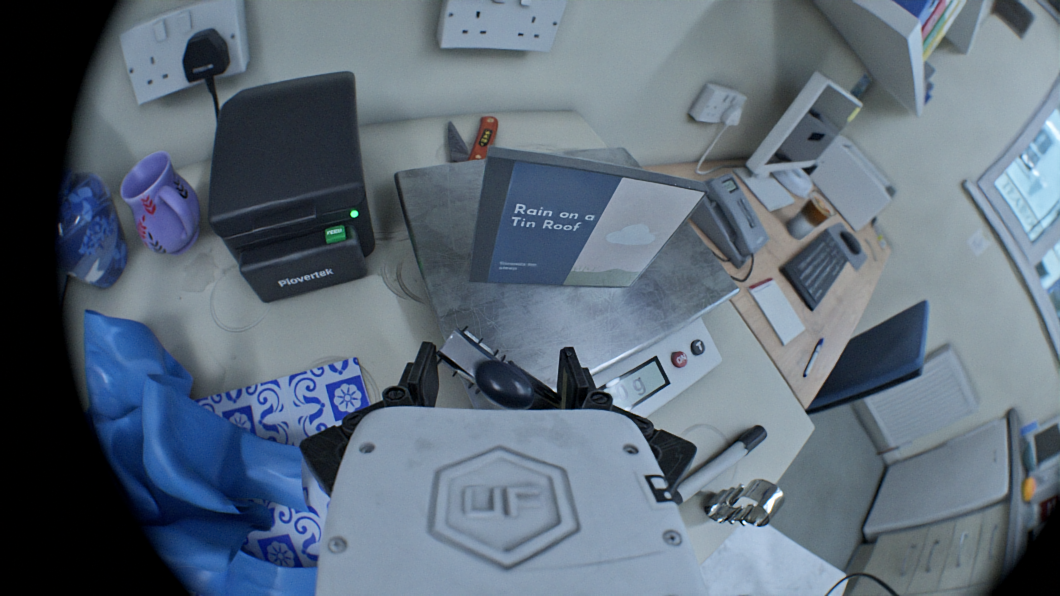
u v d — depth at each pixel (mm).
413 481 69
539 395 161
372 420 88
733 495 209
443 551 51
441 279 247
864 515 1077
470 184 318
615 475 85
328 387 193
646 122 692
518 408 127
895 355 617
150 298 137
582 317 271
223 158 150
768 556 269
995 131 740
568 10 396
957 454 858
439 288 242
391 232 297
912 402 1177
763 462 274
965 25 552
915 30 284
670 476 107
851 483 1199
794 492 1109
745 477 259
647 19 466
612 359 256
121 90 96
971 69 751
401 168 350
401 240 297
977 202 876
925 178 1098
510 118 482
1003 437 636
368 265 268
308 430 167
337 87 214
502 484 76
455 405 228
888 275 1343
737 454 256
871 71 1016
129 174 111
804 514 1042
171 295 154
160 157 139
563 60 465
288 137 184
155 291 144
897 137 1170
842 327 730
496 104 472
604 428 105
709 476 237
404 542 51
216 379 148
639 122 681
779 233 882
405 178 293
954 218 1006
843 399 711
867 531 954
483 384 125
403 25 302
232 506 84
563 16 401
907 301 1265
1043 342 594
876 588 581
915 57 373
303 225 196
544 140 474
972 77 760
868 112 1258
